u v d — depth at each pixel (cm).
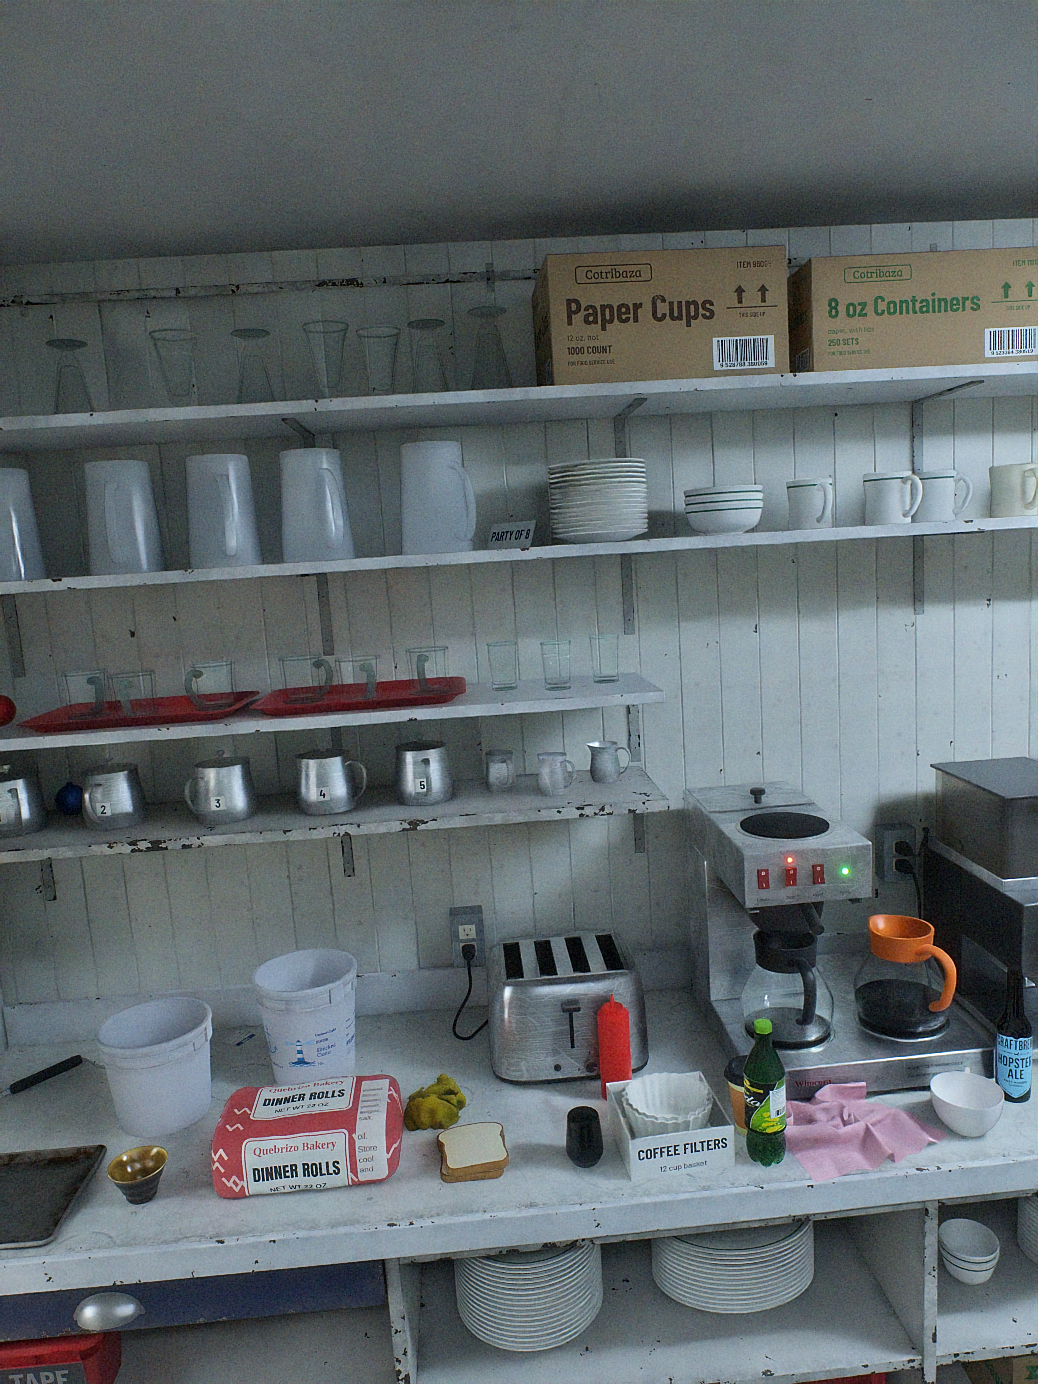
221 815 177.4
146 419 160.5
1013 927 170.6
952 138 151.5
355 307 187.9
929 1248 150.3
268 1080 182.8
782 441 197.0
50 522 189.7
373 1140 148.0
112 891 200.8
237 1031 202.9
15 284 183.2
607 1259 180.0
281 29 108.7
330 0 103.7
